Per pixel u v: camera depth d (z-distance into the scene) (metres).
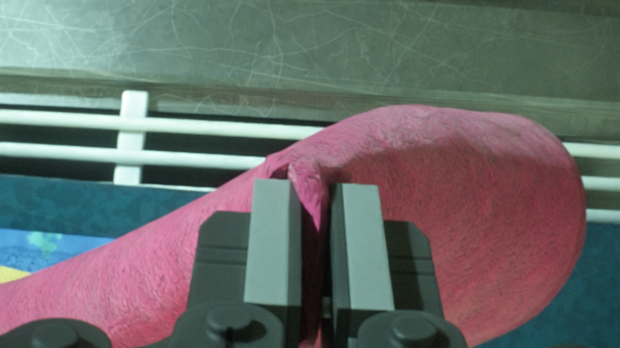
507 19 0.550
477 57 0.543
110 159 0.523
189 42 0.538
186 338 0.125
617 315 0.480
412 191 0.200
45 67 0.531
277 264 0.144
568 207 0.267
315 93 0.540
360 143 0.190
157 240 0.198
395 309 0.144
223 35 0.540
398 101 0.545
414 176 0.201
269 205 0.158
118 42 0.537
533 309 0.274
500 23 0.549
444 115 0.240
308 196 0.160
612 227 0.493
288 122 0.546
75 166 0.629
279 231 0.152
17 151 0.521
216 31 0.541
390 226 0.164
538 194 0.255
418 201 0.202
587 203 0.646
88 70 0.532
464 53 0.543
